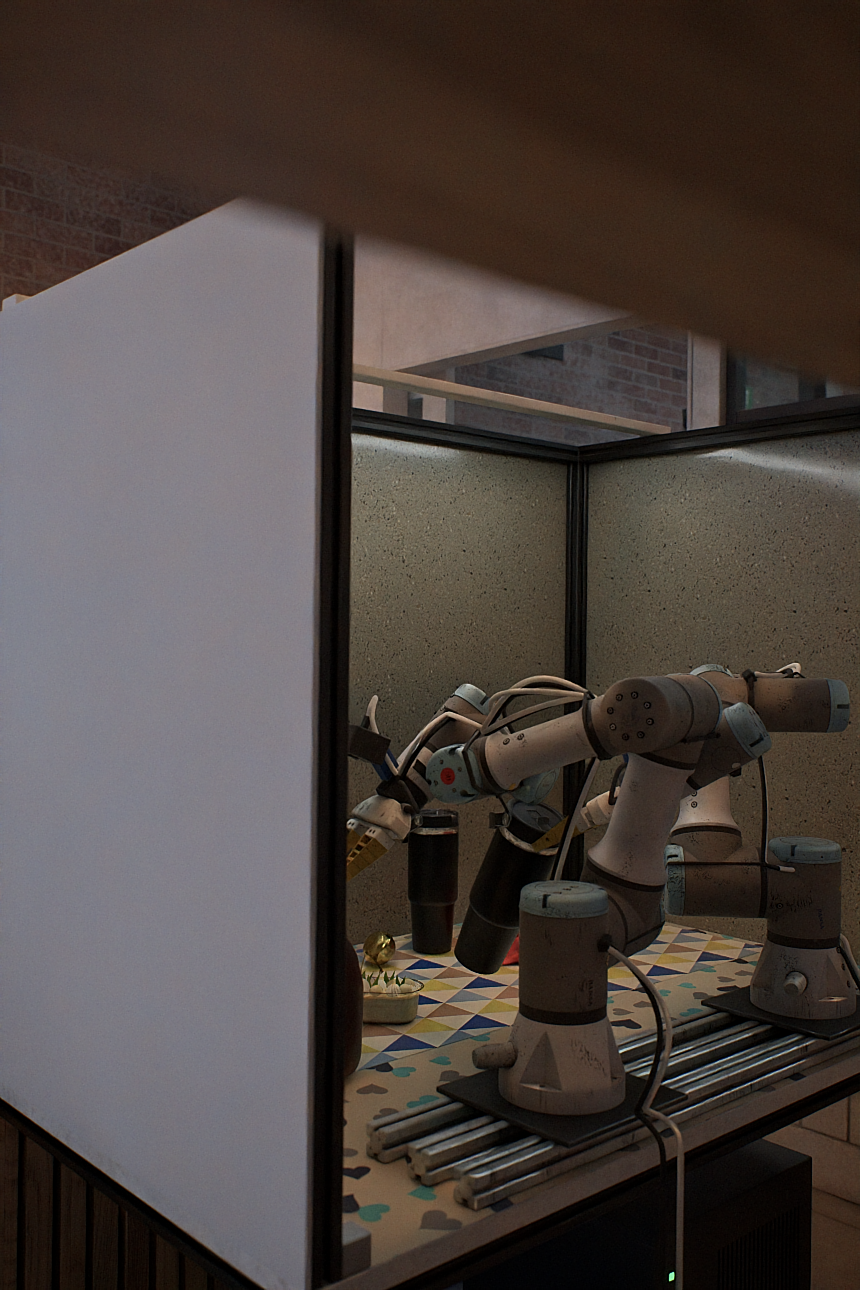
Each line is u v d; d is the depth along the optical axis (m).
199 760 1.025
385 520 1.971
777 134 0.154
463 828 2.095
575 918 1.185
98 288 1.171
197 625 1.030
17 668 1.304
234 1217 0.980
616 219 0.186
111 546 1.146
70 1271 1.751
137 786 1.105
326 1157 0.928
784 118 0.149
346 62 0.136
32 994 1.269
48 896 1.243
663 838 1.293
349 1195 1.071
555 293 0.227
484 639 2.125
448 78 0.140
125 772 1.122
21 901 1.292
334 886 0.925
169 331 1.069
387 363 3.873
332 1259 0.925
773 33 0.129
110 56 0.135
